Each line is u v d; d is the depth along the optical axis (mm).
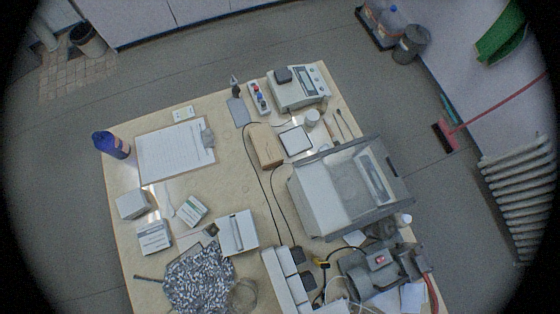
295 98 989
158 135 988
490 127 1676
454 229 1673
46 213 1611
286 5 2349
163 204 900
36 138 1807
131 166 944
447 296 1515
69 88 1975
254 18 2276
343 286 824
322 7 2356
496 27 1340
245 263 842
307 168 649
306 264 846
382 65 2137
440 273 1569
